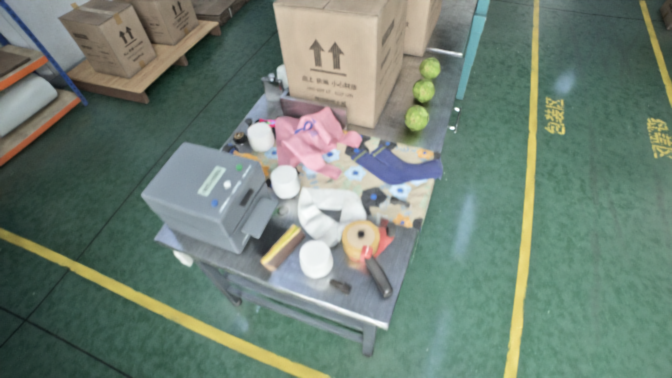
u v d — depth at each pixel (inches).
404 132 50.39
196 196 35.75
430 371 55.38
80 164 87.29
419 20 56.30
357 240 38.09
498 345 57.04
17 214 78.39
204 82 105.07
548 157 80.97
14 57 86.12
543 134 85.56
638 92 94.34
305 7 38.94
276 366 56.94
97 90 104.51
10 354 59.22
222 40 120.04
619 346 55.46
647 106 90.64
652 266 63.47
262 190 40.83
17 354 59.16
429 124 51.20
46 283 67.30
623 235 67.74
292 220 42.49
